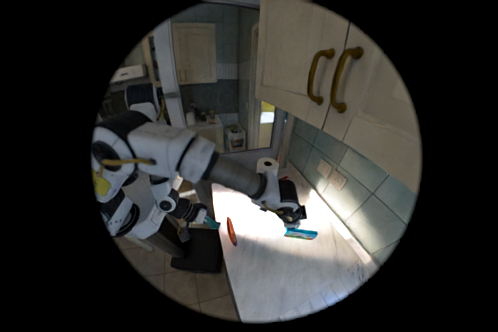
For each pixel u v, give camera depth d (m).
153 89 0.264
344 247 0.492
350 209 0.516
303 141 0.777
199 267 0.837
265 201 0.216
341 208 0.566
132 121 0.139
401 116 0.118
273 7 0.285
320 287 0.364
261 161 0.669
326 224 0.602
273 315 0.293
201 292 0.819
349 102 0.183
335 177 0.572
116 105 1.362
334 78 0.157
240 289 0.364
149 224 0.312
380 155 0.152
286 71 0.323
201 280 0.904
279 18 0.280
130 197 0.352
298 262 0.453
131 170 0.141
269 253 0.485
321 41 0.201
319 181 0.698
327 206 0.634
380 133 0.147
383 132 0.143
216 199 0.708
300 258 0.466
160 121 0.363
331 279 0.384
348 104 0.186
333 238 0.535
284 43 0.296
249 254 0.478
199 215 0.367
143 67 1.043
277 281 0.392
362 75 0.150
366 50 0.130
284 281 0.392
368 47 0.126
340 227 0.554
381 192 0.376
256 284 0.382
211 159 0.174
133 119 0.141
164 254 1.032
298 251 0.492
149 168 0.149
